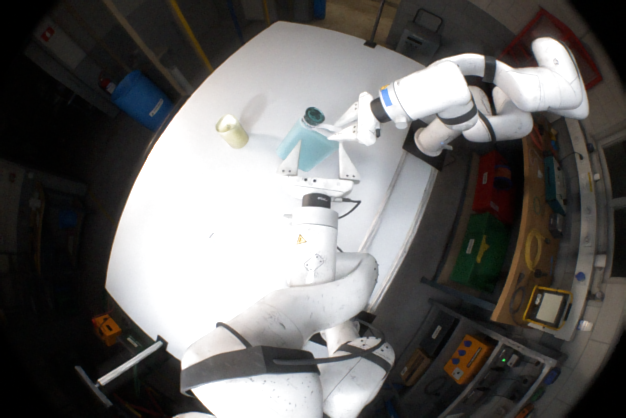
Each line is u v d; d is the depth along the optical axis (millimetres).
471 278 1181
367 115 291
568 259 434
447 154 1575
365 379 171
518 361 348
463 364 686
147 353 391
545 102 108
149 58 763
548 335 328
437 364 837
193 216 591
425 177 614
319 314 206
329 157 620
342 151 357
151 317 528
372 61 695
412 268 1427
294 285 252
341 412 133
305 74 675
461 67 200
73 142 1665
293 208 596
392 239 584
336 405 137
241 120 641
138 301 536
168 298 545
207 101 659
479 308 1114
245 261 572
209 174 611
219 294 554
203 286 557
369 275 265
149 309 533
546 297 416
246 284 561
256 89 663
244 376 75
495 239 1181
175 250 573
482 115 284
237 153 622
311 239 266
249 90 663
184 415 76
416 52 1429
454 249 1234
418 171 617
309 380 92
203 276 562
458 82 157
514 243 1050
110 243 1423
